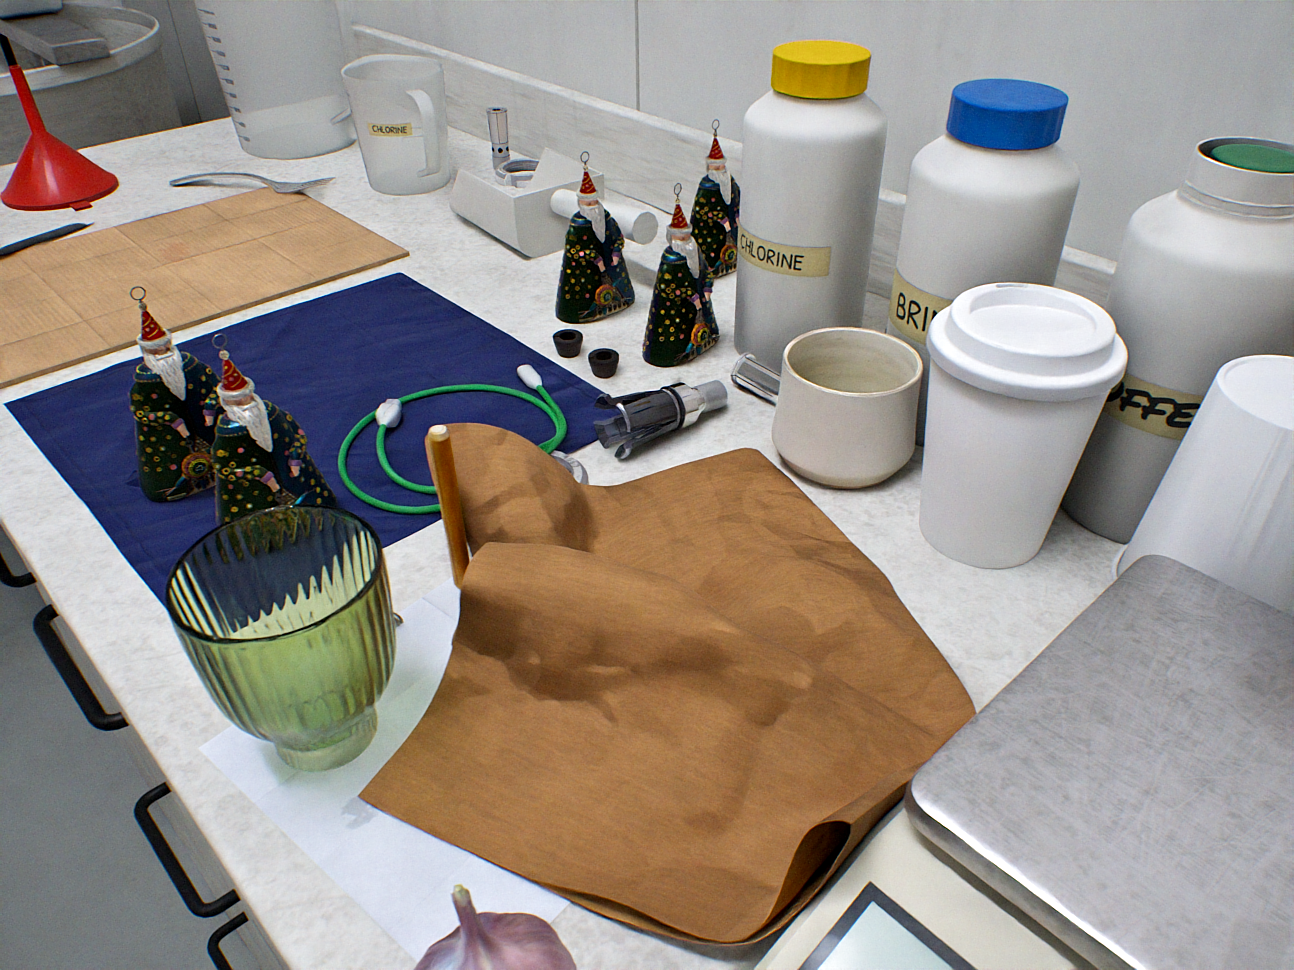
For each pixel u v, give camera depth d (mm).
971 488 502
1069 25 623
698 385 645
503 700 441
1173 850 312
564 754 430
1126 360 468
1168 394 489
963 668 475
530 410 660
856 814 324
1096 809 325
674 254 676
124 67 1392
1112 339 461
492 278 827
